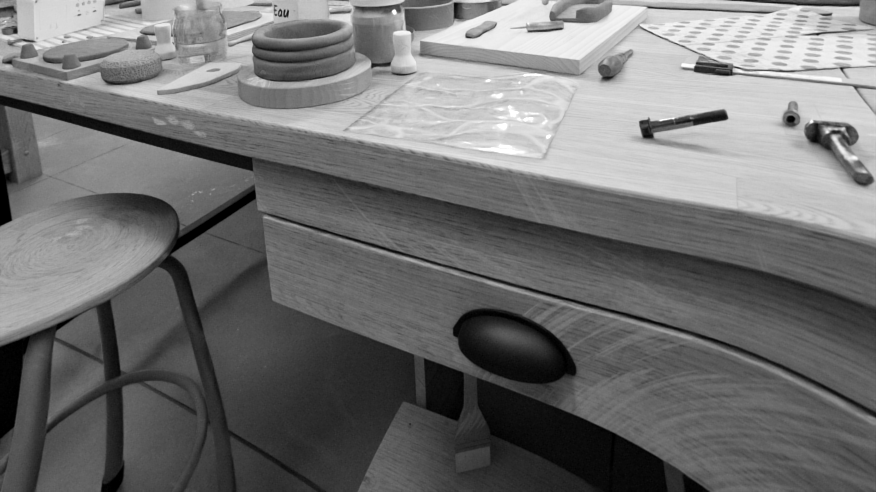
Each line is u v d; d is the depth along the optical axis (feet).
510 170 1.356
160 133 1.981
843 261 1.055
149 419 3.692
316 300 1.802
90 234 2.605
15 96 2.454
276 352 4.153
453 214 1.501
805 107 1.626
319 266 1.767
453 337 1.566
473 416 2.443
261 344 4.237
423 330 1.613
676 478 2.305
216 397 2.880
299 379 3.897
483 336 1.445
